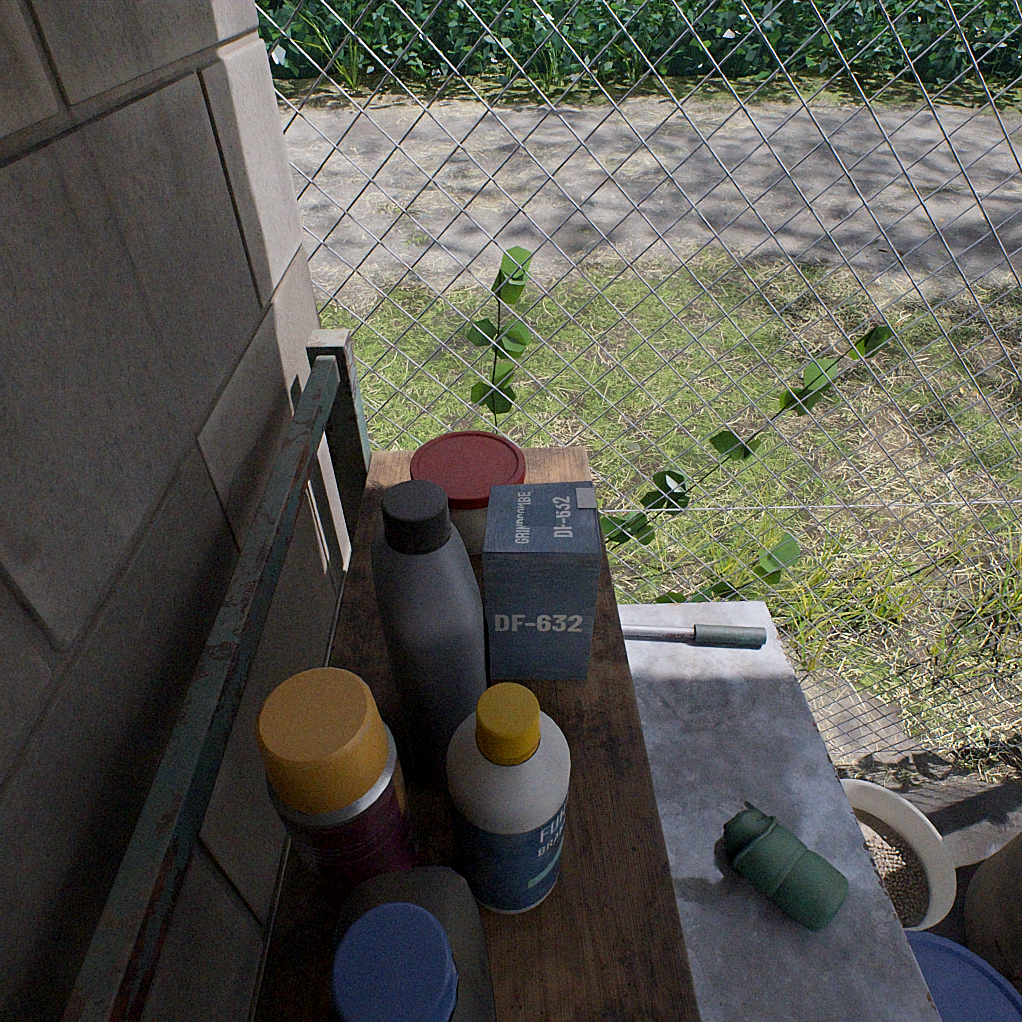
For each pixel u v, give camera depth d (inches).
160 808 13.12
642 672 37.10
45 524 12.41
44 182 12.63
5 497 11.42
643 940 16.54
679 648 38.33
